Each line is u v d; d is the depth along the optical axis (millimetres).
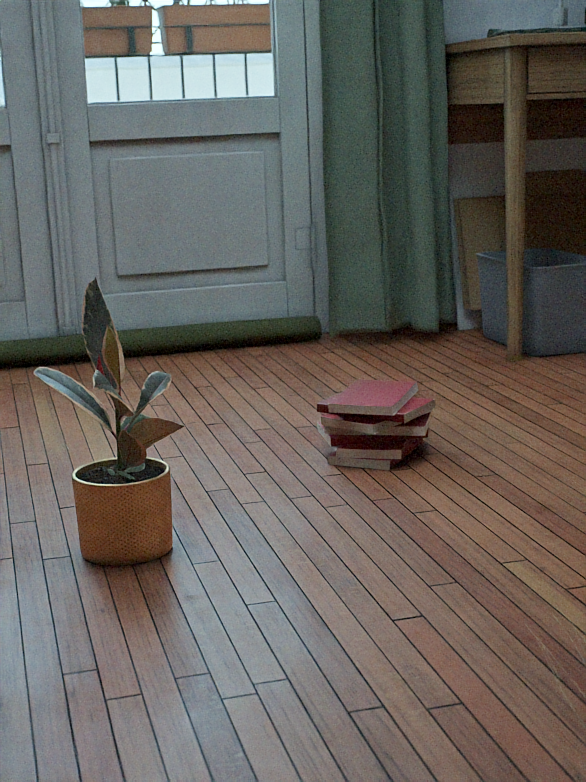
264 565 1682
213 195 3202
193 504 1953
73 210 3112
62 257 3105
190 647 1437
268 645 1439
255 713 1275
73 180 3096
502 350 3031
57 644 1465
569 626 1452
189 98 3143
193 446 2286
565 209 3348
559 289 2894
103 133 3091
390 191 3082
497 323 3099
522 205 2819
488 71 2858
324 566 1670
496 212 3300
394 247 3116
